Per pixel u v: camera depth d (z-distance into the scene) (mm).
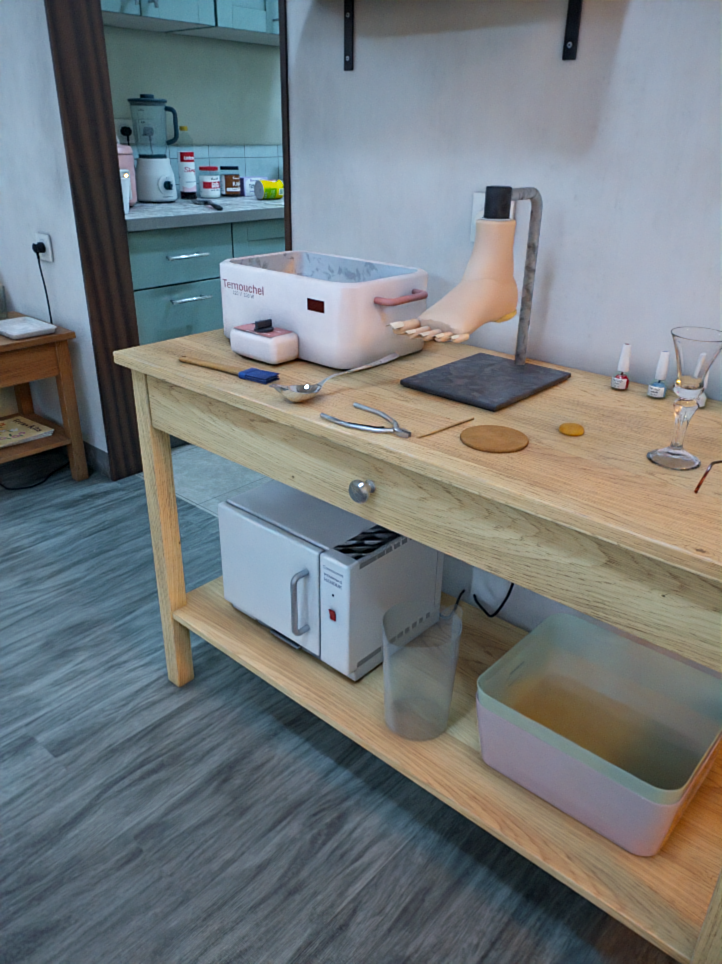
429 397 1140
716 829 1092
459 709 1311
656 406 1119
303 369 1262
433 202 1387
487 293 1073
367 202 1489
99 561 2116
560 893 1214
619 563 812
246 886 1216
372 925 1160
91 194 2230
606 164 1158
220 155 3247
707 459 938
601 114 1139
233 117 3248
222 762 1453
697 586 760
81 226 2236
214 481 2607
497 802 1130
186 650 1625
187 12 2607
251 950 1121
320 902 1193
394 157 1414
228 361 1298
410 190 1413
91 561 2115
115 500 2462
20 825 1315
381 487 1024
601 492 847
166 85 2975
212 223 2623
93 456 2649
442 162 1348
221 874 1235
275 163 3480
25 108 2233
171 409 1318
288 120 1558
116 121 2859
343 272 1450
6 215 2524
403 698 1334
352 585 1263
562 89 1167
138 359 1300
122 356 1327
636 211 1149
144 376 1339
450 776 1174
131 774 1422
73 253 2308
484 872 1246
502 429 1007
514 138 1244
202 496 2499
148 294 2551
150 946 1124
